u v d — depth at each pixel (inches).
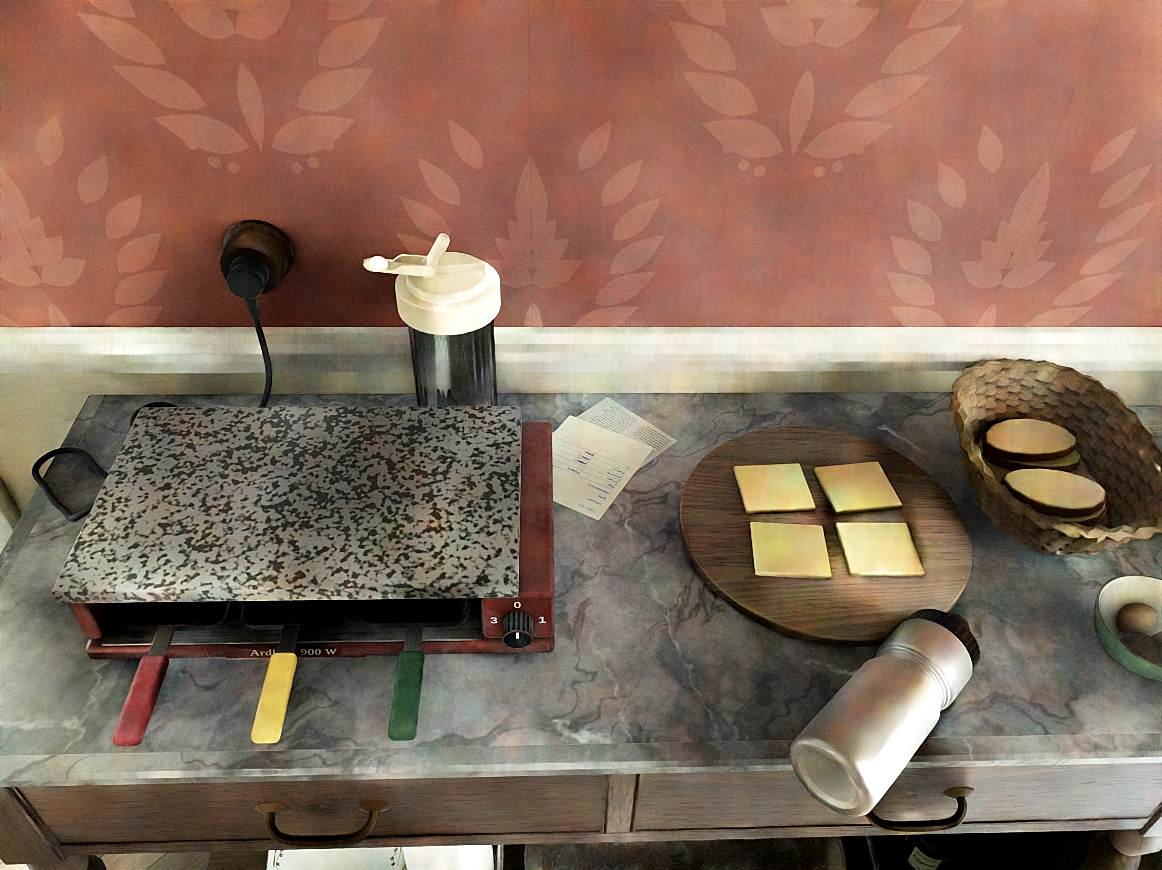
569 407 43.24
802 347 42.93
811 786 29.19
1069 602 35.52
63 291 40.35
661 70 34.91
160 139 35.98
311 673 32.36
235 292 37.51
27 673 32.07
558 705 31.68
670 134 36.59
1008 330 43.31
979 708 32.01
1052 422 42.06
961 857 56.02
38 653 32.68
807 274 41.13
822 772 28.61
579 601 34.96
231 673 32.28
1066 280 41.84
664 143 36.83
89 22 33.04
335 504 32.48
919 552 36.15
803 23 33.95
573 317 42.21
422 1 32.97
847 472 39.01
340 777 29.93
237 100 35.08
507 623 30.84
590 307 41.88
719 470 39.25
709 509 37.56
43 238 38.62
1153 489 36.77
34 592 34.63
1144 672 31.74
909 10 33.78
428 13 33.25
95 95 34.77
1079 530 34.43
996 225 39.83
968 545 36.52
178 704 31.34
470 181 37.61
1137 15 34.19
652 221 39.11
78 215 37.99
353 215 38.43
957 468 40.86
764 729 31.21
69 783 29.57
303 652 31.93
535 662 32.93
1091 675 33.12
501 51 34.23
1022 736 31.27
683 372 44.56
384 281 40.59
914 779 33.42
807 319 42.75
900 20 34.00
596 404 43.42
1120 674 33.18
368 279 40.50
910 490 38.66
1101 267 41.44
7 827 32.97
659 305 41.95
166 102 35.04
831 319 42.80
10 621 33.64
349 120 35.75
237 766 29.77
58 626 33.54
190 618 32.29
